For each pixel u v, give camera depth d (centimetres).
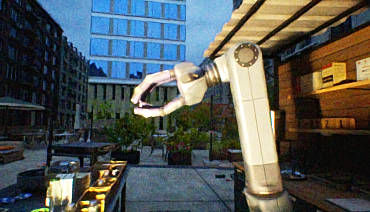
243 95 38.0
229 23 157.3
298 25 168.6
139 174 504.0
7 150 638.7
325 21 164.5
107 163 188.6
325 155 167.8
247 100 38.0
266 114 37.6
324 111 169.9
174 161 628.1
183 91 46.0
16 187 125.1
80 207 88.8
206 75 45.7
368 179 129.0
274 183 38.0
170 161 628.5
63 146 226.2
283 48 218.1
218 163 617.0
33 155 775.3
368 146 135.0
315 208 108.0
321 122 151.1
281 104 226.2
